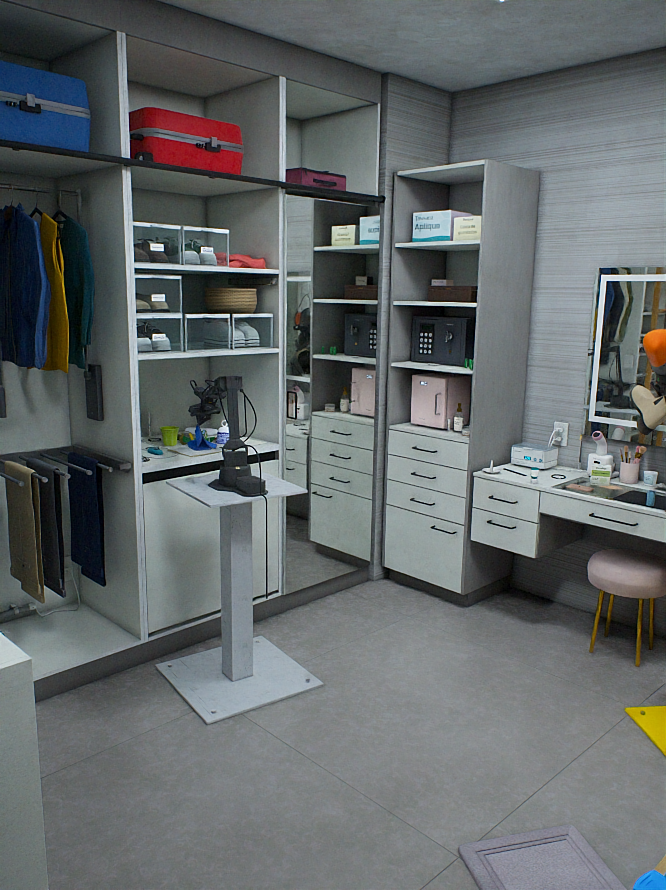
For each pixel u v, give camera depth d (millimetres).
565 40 3272
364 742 2784
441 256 4246
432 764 2660
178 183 3397
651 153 3430
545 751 2747
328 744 2767
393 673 3295
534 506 3559
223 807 2420
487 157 4040
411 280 4099
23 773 1479
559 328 3873
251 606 3162
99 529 3237
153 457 3340
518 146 3901
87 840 2265
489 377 3785
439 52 3462
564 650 3536
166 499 3292
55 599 3631
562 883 2107
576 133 3670
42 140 2747
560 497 3454
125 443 3179
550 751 2748
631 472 3587
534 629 3755
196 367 3986
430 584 4170
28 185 3235
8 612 3419
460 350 3902
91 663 3160
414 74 3814
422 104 3992
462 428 3876
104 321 3168
